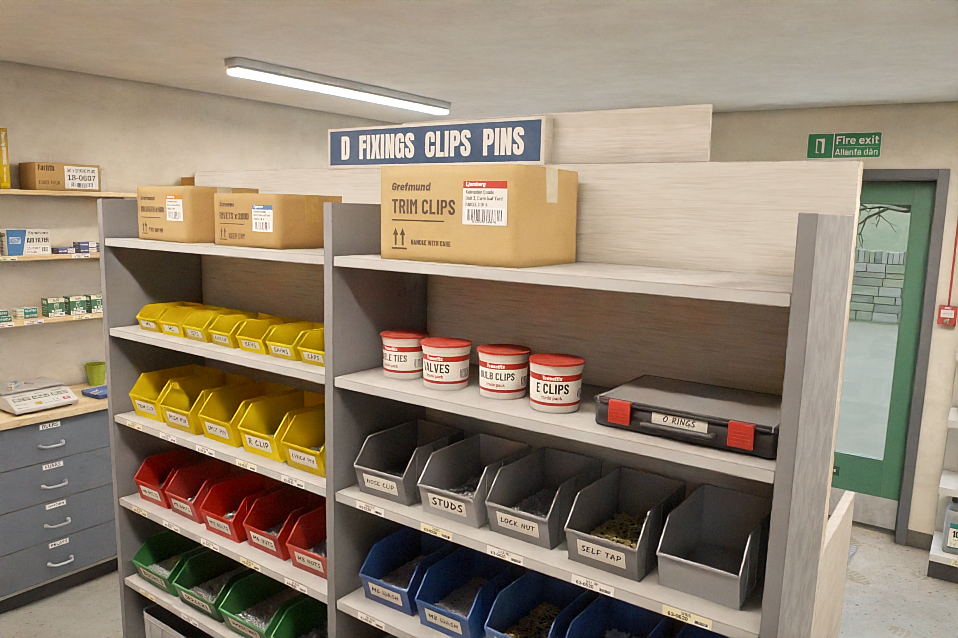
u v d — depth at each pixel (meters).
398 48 2.959
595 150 1.645
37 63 3.399
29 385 3.378
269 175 2.248
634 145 1.590
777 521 1.132
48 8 2.422
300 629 2.045
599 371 1.664
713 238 1.481
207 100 4.234
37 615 3.228
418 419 1.891
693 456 1.204
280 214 1.827
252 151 4.529
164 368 2.429
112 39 2.880
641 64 3.147
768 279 1.318
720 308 1.488
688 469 1.565
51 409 3.317
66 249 3.468
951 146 3.831
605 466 1.682
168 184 4.093
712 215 1.477
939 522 4.030
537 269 1.407
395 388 1.595
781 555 1.134
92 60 3.313
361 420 1.777
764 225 1.420
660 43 2.750
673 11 2.311
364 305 1.743
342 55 3.118
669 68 3.214
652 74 3.364
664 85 3.639
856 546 4.144
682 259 1.523
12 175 3.428
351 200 2.057
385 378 1.686
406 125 1.907
